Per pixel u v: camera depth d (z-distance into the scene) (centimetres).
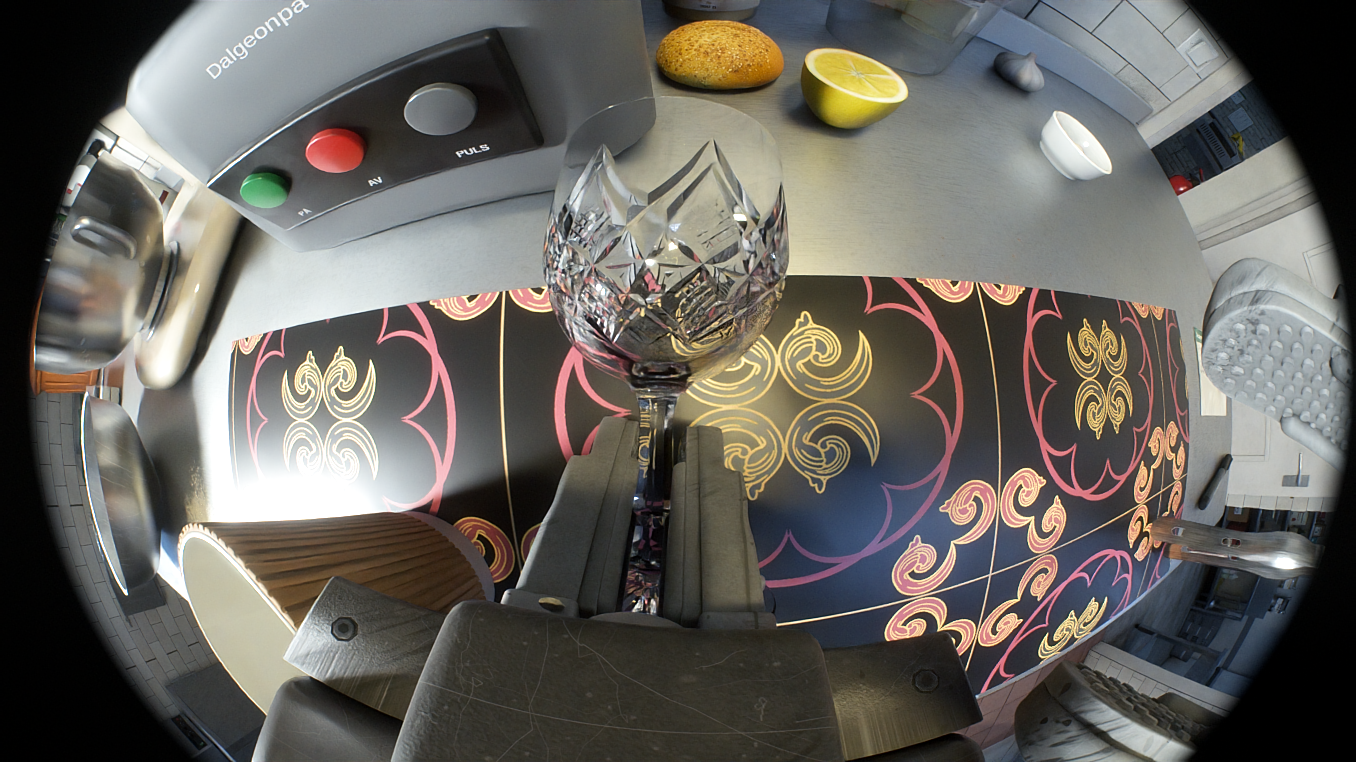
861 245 17.1
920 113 18.6
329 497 14.9
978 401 16.3
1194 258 19.5
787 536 15.4
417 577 9.7
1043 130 17.5
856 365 16.3
